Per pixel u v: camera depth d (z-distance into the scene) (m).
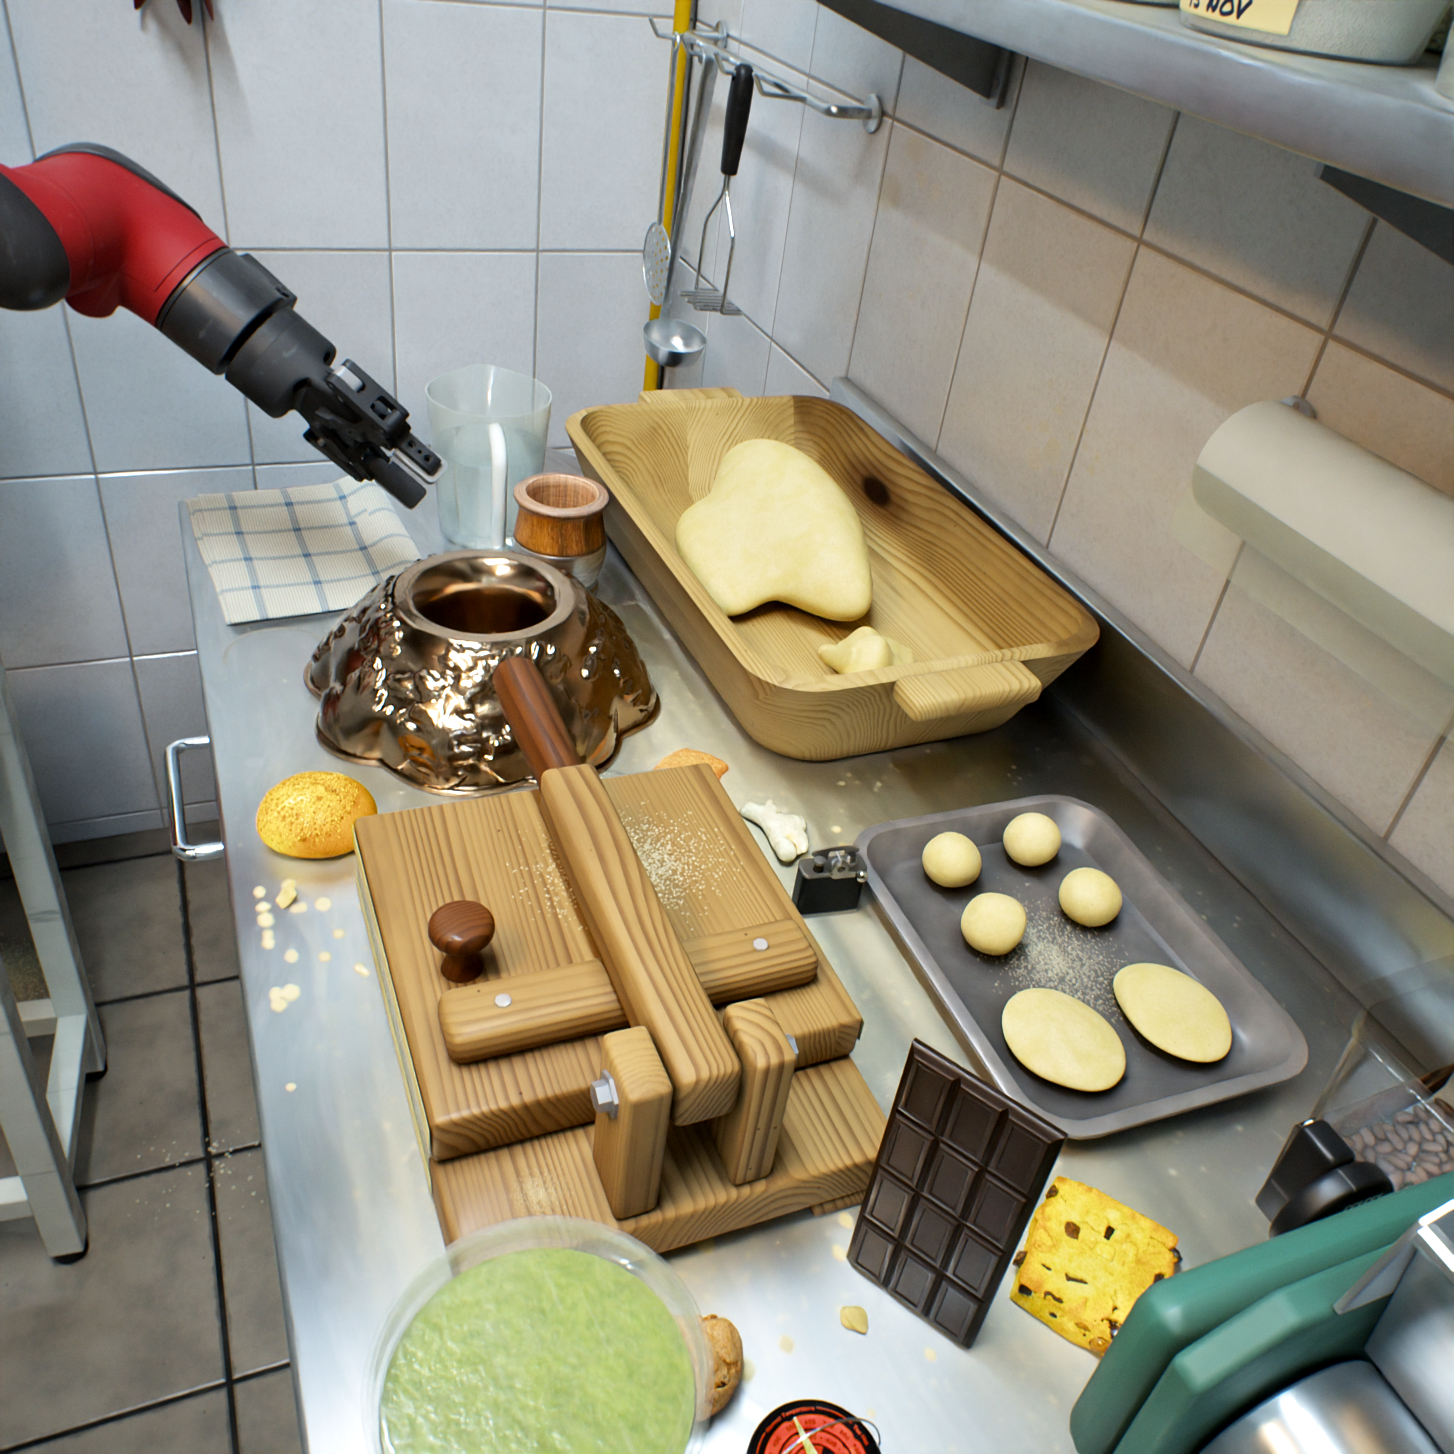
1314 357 0.829
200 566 1.104
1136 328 0.976
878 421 1.307
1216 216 0.888
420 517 1.223
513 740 0.893
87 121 1.461
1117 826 0.922
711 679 1.036
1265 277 0.856
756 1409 0.578
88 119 1.461
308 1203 0.634
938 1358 0.608
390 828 0.749
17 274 0.807
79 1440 1.326
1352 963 0.836
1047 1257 0.638
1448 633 0.650
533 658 0.902
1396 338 0.771
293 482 1.810
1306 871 0.862
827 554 1.071
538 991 0.634
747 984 0.663
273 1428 1.358
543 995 0.632
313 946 0.770
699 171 1.699
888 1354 0.606
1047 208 1.053
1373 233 0.776
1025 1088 0.745
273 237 1.609
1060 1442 0.582
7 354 1.573
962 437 1.213
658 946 0.620
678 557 1.004
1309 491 0.726
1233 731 0.908
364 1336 0.584
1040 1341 0.621
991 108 1.104
